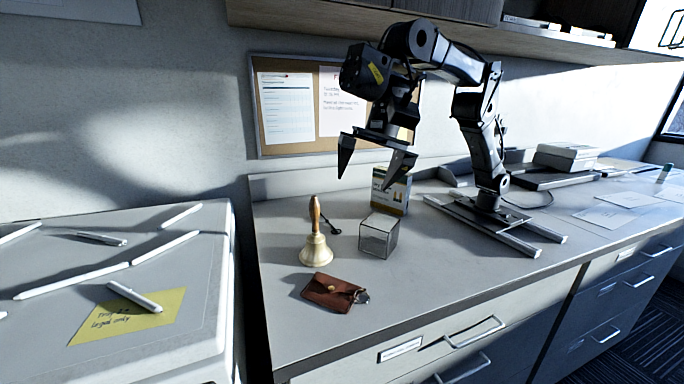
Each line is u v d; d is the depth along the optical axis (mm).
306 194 936
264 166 859
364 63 365
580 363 1181
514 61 1115
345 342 395
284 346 386
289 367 360
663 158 1878
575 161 1126
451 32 680
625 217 828
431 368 614
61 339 327
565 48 864
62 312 365
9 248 500
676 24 889
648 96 1664
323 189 956
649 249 949
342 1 470
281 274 534
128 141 691
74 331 338
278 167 879
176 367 323
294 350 380
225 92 737
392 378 559
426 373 613
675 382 1203
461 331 604
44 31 562
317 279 510
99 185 702
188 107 716
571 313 869
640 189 1089
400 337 511
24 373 288
